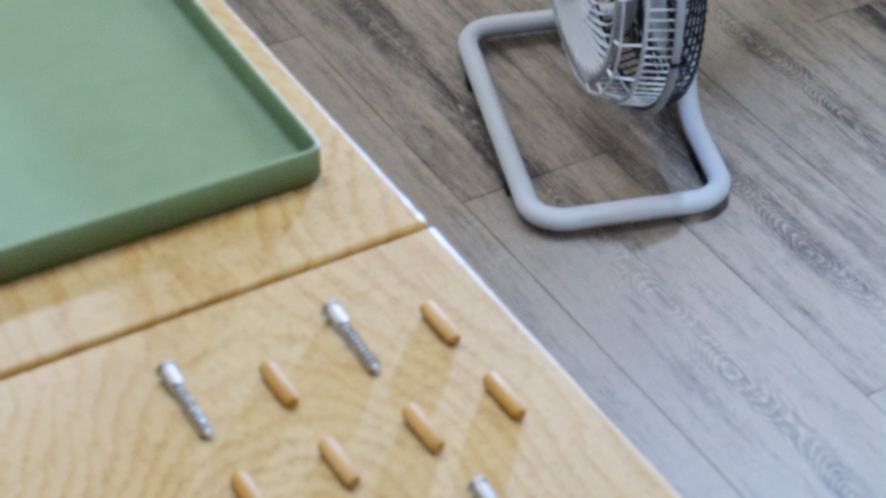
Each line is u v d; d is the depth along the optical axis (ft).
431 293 3.735
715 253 8.398
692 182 8.753
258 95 4.135
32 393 3.502
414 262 3.800
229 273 3.758
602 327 8.026
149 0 4.421
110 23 4.349
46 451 3.398
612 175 8.771
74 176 3.945
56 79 4.187
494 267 8.281
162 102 4.139
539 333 7.987
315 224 3.875
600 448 3.448
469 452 3.430
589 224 8.401
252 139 4.055
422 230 3.898
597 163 8.832
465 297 3.730
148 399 3.500
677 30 7.930
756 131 9.050
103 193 3.908
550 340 7.958
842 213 8.626
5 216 3.846
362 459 3.409
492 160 8.823
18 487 3.334
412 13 9.673
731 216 8.585
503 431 3.471
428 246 3.837
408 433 3.459
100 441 3.420
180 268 3.764
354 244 3.835
